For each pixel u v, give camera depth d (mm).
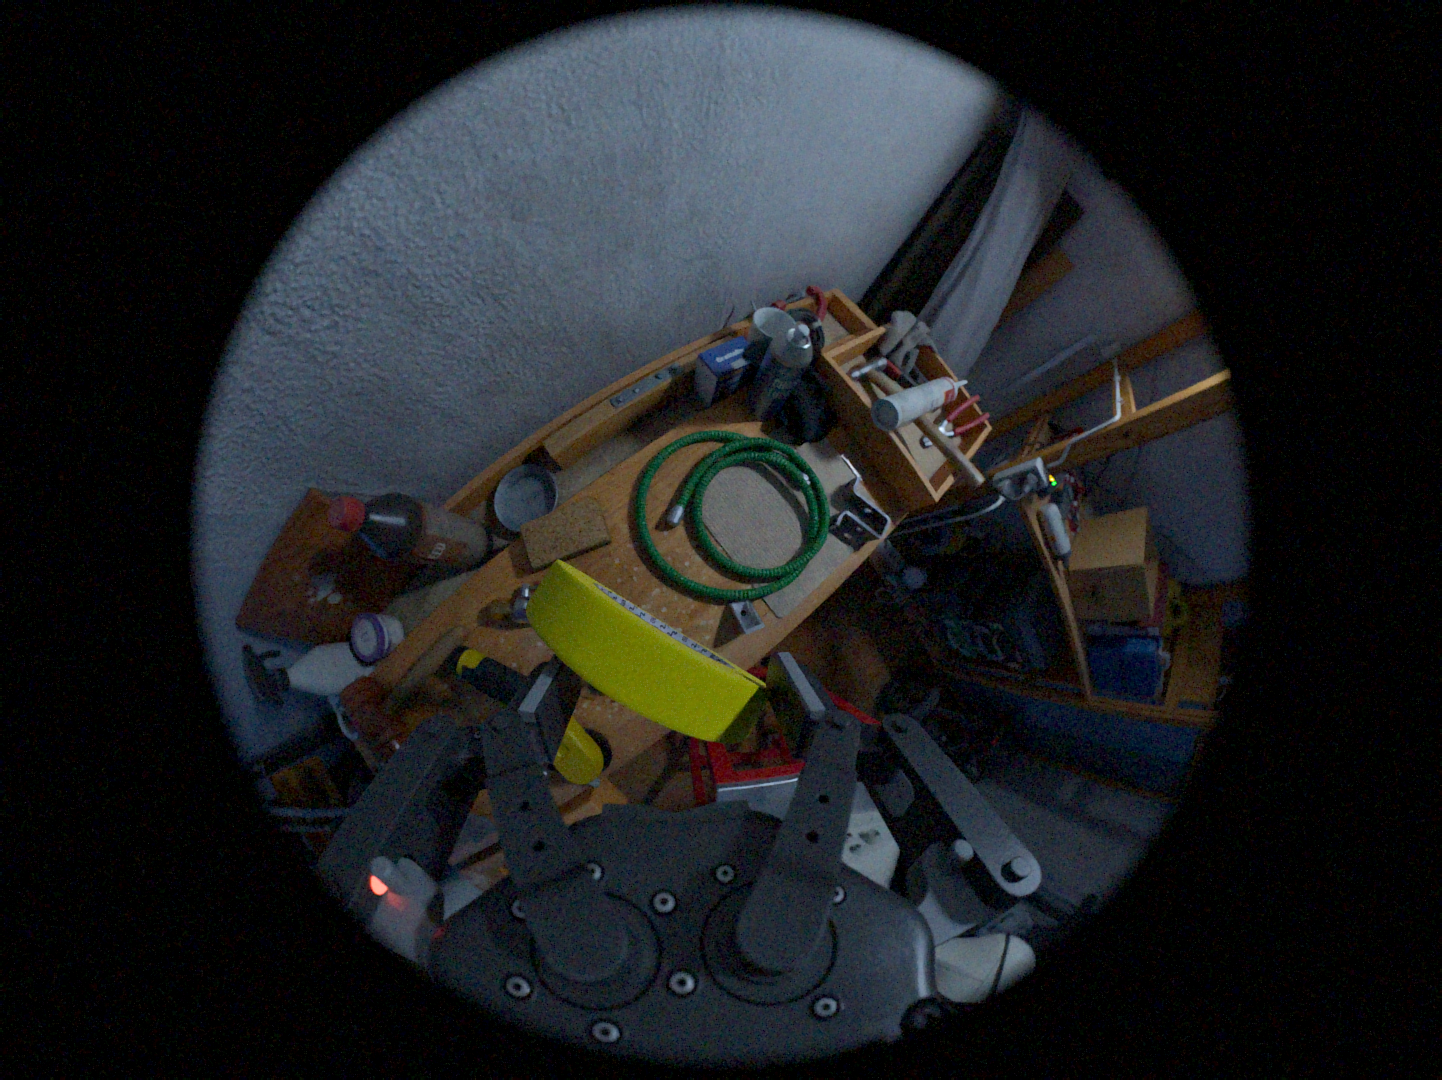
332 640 275
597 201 186
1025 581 795
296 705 287
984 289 441
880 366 484
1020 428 748
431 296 161
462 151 76
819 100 143
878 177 293
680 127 145
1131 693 369
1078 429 484
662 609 388
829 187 290
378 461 240
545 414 421
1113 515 452
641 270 300
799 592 421
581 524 360
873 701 1300
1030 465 423
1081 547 498
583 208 185
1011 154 183
